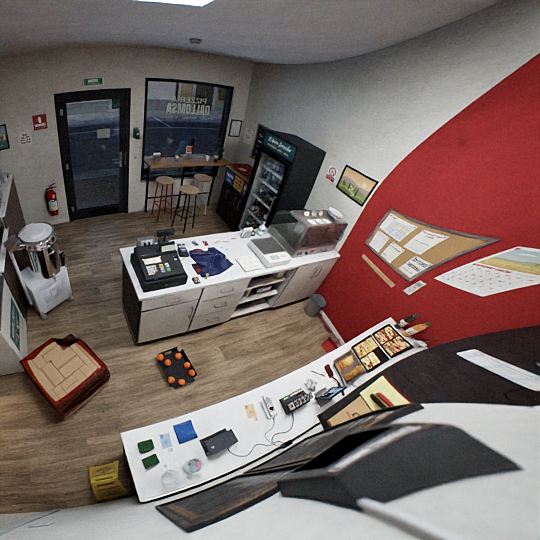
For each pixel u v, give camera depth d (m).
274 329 3.030
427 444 0.319
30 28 1.063
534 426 0.423
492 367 1.168
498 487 0.287
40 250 2.491
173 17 0.947
